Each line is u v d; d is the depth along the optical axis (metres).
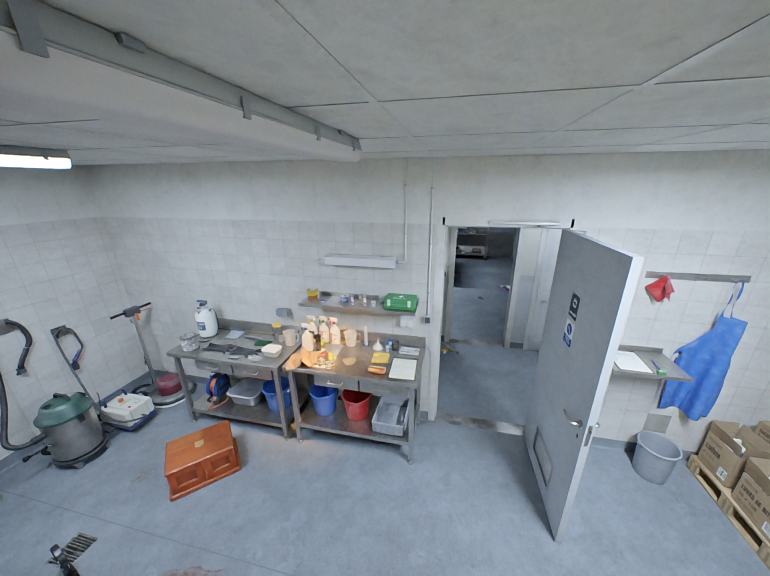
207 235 3.009
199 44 0.436
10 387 2.637
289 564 1.971
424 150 1.820
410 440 2.578
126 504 2.347
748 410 2.433
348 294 2.877
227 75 0.561
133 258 3.322
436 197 2.409
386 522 2.213
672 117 0.942
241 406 3.097
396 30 0.399
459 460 2.705
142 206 3.062
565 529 2.024
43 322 2.821
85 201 3.075
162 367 3.825
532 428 2.700
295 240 2.813
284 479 2.539
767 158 1.896
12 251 2.593
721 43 0.436
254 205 2.784
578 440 1.822
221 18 0.369
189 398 3.055
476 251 9.709
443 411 3.288
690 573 1.915
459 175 2.318
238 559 1.999
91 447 2.686
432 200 2.408
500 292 6.864
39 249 2.760
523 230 3.936
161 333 3.622
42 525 2.205
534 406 2.679
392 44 0.439
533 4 0.342
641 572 1.921
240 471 2.612
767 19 0.373
